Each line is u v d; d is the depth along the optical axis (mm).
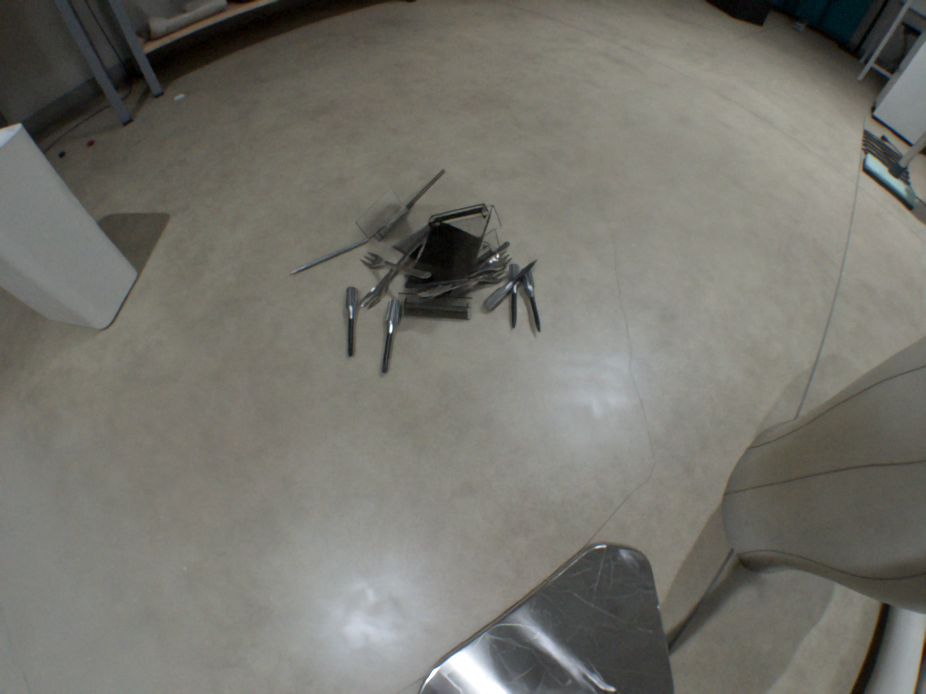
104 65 1020
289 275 628
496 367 552
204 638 351
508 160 797
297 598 390
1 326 559
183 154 829
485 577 413
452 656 354
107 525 405
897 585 187
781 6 2361
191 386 520
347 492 459
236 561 405
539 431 506
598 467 482
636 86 1051
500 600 399
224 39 1298
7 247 348
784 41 1794
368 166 778
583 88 1009
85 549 383
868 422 257
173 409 500
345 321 584
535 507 456
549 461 486
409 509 452
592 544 432
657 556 421
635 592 387
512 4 1471
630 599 383
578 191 753
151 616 354
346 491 460
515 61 1089
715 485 465
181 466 460
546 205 727
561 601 385
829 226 769
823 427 328
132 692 299
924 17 1164
